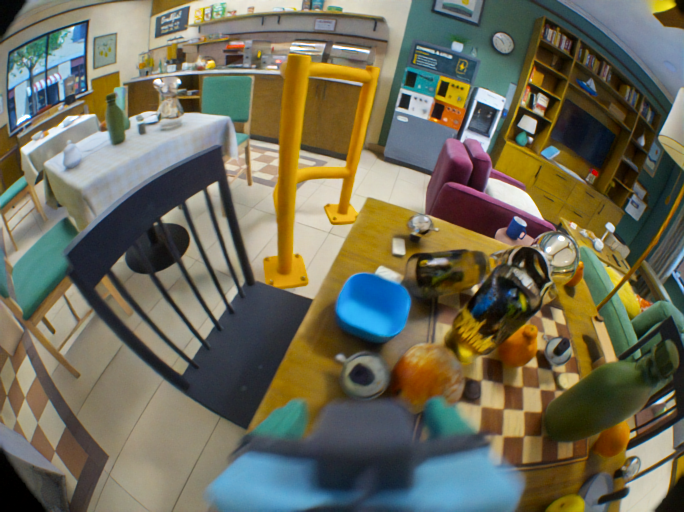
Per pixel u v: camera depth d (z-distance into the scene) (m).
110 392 0.604
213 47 2.620
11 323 0.368
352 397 0.275
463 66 1.936
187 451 0.575
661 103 1.002
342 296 0.356
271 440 0.080
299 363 0.299
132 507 0.263
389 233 0.548
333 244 1.607
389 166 2.812
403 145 2.677
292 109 0.753
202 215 1.592
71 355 0.609
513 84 1.942
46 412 0.304
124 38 2.038
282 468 0.059
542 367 0.329
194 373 0.474
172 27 2.393
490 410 0.271
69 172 0.510
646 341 0.382
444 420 0.113
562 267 0.412
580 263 0.482
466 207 1.254
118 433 0.492
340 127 2.408
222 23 2.360
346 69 1.120
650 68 0.805
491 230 1.276
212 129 0.982
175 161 0.840
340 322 0.327
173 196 0.380
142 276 1.104
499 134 2.457
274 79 2.230
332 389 0.280
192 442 0.610
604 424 0.145
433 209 1.357
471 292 0.450
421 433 0.245
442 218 1.334
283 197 0.988
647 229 2.013
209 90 1.427
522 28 1.592
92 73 1.853
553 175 2.197
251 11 2.117
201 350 0.524
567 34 1.288
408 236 0.552
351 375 0.244
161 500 0.363
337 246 1.599
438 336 0.364
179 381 0.412
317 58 2.189
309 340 0.328
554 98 1.864
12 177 1.015
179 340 0.917
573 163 2.260
